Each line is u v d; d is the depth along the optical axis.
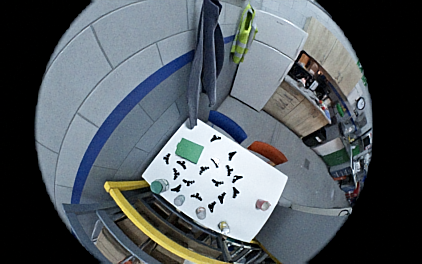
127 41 0.187
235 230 0.501
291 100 1.184
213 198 0.633
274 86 1.193
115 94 0.274
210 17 0.268
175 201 0.523
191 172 0.717
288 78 1.037
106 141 0.318
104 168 0.342
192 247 0.382
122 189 0.434
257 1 0.439
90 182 0.250
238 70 1.390
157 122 0.612
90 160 0.247
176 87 0.582
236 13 0.465
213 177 0.703
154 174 0.698
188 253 0.227
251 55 1.054
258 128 1.691
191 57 0.515
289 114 1.422
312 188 1.081
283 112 1.495
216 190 0.660
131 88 0.327
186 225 0.656
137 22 0.158
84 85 0.140
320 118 0.930
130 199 0.468
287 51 0.683
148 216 0.482
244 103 1.925
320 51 0.414
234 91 1.811
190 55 0.497
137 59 0.271
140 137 0.533
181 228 0.633
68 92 0.088
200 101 1.018
